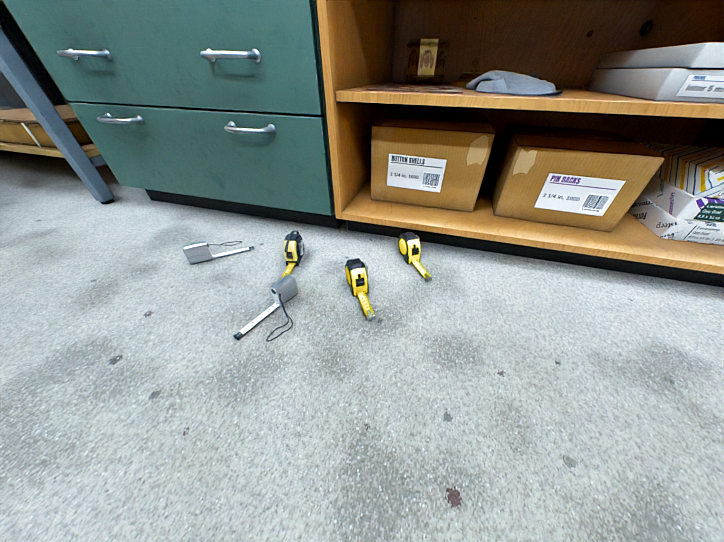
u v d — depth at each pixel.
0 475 0.304
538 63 0.821
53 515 0.278
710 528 0.277
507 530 0.274
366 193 0.786
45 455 0.320
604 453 0.330
